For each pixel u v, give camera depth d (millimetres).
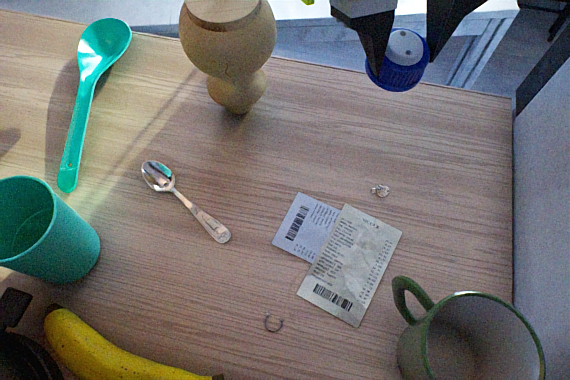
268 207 431
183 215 428
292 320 382
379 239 414
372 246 411
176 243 415
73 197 438
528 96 451
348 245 411
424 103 486
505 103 485
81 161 456
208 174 448
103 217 428
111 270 404
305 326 380
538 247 367
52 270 355
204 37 350
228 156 457
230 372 364
